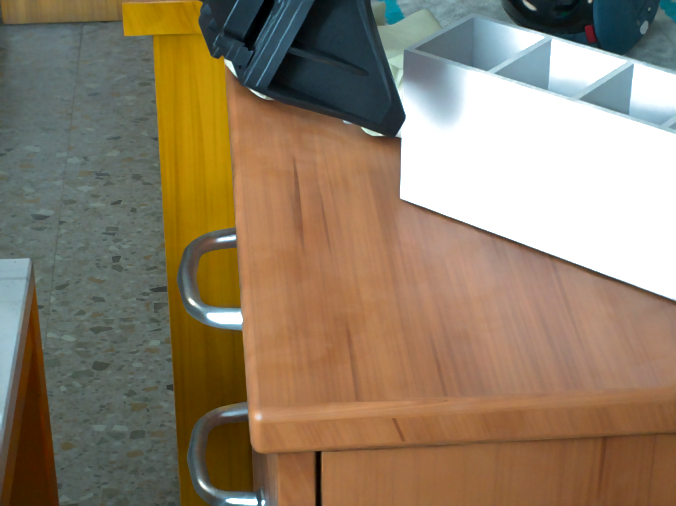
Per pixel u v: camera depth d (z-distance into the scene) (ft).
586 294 2.600
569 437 2.400
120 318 6.992
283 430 2.345
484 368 2.424
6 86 9.000
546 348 2.469
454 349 2.467
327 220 2.804
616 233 2.595
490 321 2.533
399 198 2.871
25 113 8.709
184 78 3.978
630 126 2.495
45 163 8.216
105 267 7.352
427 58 2.693
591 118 2.535
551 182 2.636
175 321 4.332
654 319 2.538
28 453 2.913
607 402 2.372
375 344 2.478
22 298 2.691
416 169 2.809
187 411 4.484
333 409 2.343
